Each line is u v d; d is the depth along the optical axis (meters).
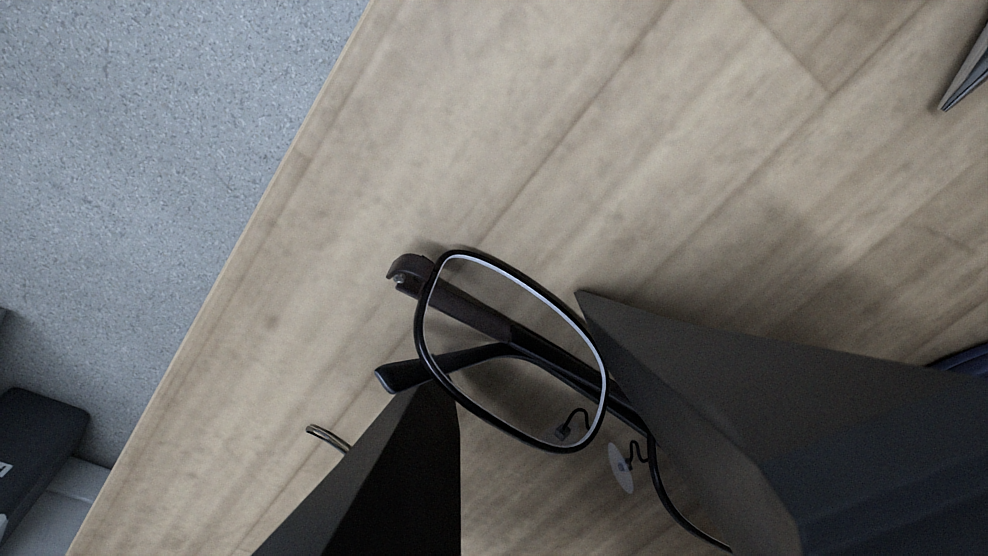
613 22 0.094
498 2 0.091
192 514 0.158
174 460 0.145
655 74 0.099
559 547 0.178
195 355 0.127
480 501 0.163
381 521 0.078
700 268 0.123
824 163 0.111
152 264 1.090
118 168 0.982
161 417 0.137
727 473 0.060
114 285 1.110
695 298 0.127
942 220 0.120
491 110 0.101
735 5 0.094
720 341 0.071
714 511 0.080
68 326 1.156
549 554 0.180
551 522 0.171
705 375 0.064
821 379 0.054
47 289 1.106
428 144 0.104
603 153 0.107
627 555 0.183
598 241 0.117
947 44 0.100
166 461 0.145
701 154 0.108
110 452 1.364
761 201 0.115
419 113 0.100
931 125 0.108
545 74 0.098
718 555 0.187
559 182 0.109
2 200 1.001
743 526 0.066
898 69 0.102
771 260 0.123
